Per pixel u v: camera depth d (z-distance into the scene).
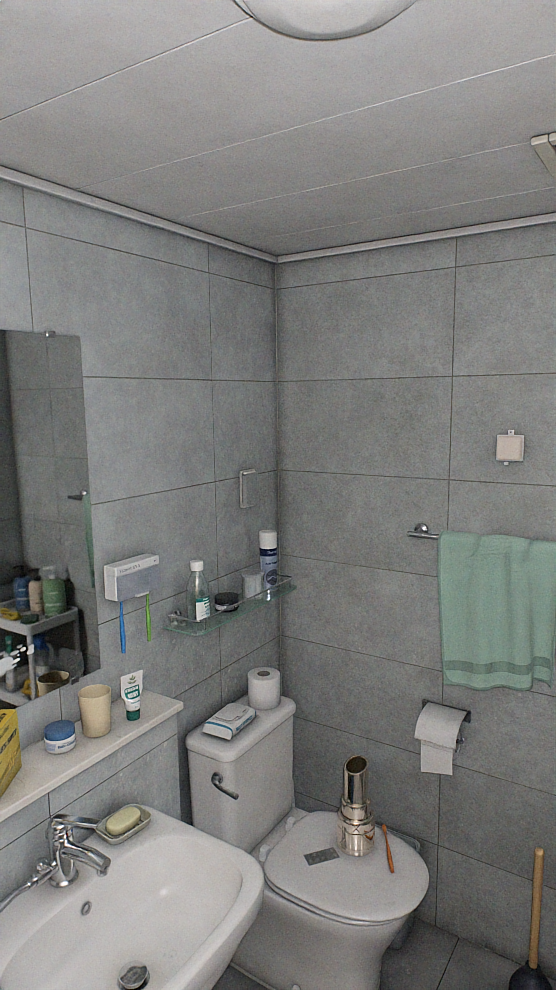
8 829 1.223
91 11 0.751
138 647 1.683
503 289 1.713
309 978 1.801
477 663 1.779
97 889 1.272
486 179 1.355
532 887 1.911
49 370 1.378
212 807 1.822
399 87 0.947
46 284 1.362
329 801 2.278
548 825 1.858
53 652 1.444
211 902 1.343
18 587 1.354
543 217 1.618
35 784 1.274
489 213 1.609
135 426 1.612
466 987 1.893
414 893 1.686
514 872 1.936
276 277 2.088
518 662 1.735
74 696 1.513
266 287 2.052
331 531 2.113
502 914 1.977
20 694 1.379
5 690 1.347
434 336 1.833
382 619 2.057
